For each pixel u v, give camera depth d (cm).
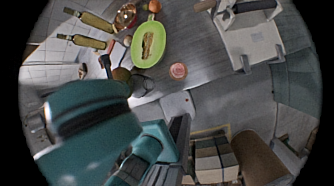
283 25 12.0
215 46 24.5
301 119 55.1
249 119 96.5
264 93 82.3
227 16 15.4
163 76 32.4
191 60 28.1
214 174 62.3
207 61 26.6
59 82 55.7
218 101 106.7
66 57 38.9
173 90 32.5
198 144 106.9
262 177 33.3
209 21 22.7
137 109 150.9
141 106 146.2
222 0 12.9
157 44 23.1
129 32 32.2
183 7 23.6
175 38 27.7
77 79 77.7
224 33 21.2
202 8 12.4
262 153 52.8
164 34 21.8
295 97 40.0
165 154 37.0
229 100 101.6
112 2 24.8
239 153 79.4
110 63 14.0
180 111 99.9
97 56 42.3
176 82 31.5
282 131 76.0
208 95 109.2
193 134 129.2
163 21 27.1
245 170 55.9
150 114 144.3
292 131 65.9
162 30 21.7
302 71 26.9
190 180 70.7
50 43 19.7
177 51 28.7
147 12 27.7
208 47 25.3
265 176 31.7
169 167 34.9
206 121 117.9
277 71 61.0
